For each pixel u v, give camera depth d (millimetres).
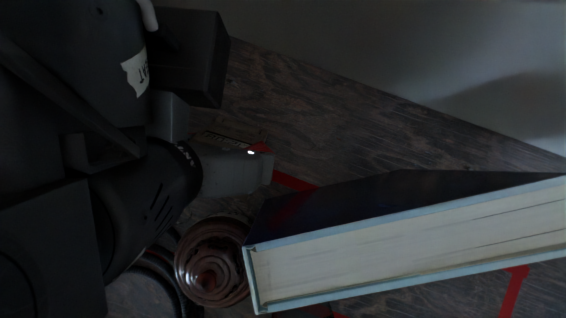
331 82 410
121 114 96
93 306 81
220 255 296
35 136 70
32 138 69
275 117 408
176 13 147
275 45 389
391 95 408
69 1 81
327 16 277
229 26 383
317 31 312
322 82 410
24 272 57
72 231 74
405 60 304
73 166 89
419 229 167
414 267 165
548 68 234
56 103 70
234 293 319
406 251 166
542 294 394
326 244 166
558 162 402
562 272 395
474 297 394
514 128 370
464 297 394
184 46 145
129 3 98
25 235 60
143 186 111
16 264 55
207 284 268
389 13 240
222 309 396
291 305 161
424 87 349
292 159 405
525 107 309
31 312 59
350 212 191
